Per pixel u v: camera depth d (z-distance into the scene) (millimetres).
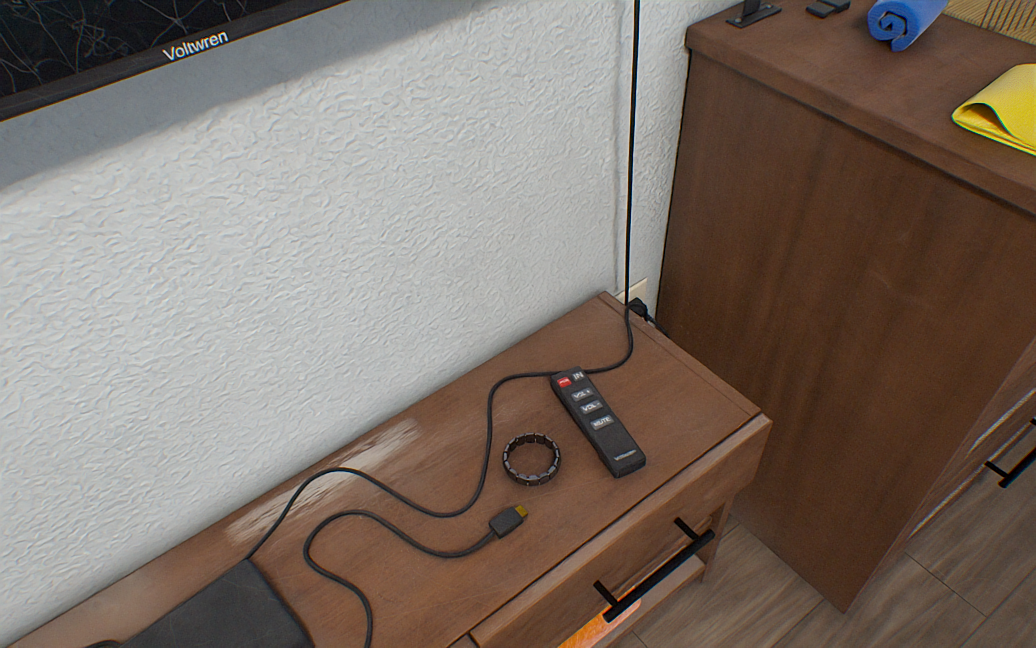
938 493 1073
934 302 835
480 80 766
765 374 1127
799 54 848
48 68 428
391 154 752
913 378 911
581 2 788
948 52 837
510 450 936
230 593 799
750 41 871
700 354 1232
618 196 1025
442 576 839
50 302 630
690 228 1094
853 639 1259
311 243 756
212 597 797
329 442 957
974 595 1299
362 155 732
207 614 785
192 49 469
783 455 1194
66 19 420
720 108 938
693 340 1228
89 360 683
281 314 786
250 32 485
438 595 825
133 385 727
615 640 1199
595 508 885
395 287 865
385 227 803
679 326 1239
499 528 862
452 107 764
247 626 775
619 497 893
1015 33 848
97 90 558
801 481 1191
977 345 819
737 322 1117
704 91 944
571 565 842
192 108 607
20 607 806
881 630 1267
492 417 977
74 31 425
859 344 952
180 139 616
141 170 612
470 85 762
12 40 411
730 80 904
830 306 958
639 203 1065
